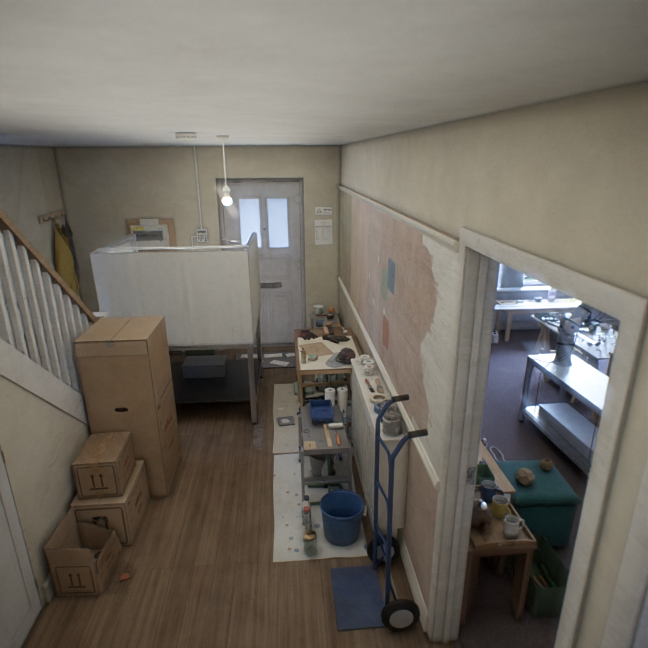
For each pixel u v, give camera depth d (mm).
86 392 3266
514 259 1431
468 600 2596
